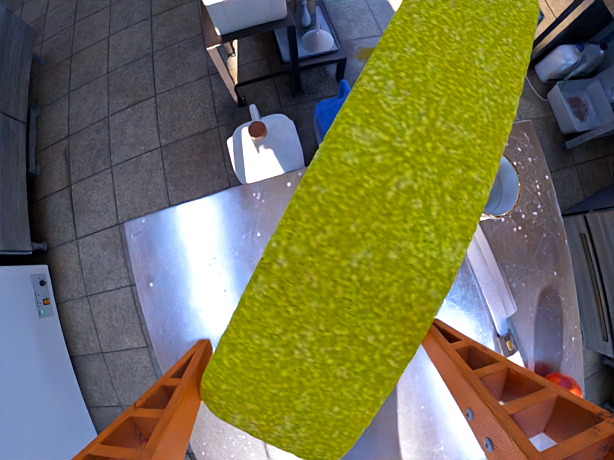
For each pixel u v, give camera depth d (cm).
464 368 6.5
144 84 132.4
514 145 38.4
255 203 38.6
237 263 38.1
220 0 68.5
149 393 6.9
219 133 128.9
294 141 96.3
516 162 38.2
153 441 5.2
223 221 38.5
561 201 122.2
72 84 134.6
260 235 38.3
